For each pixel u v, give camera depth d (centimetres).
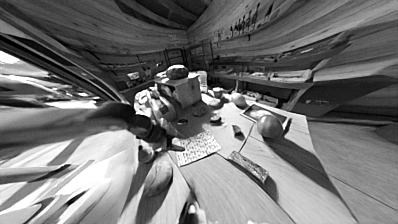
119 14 173.2
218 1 164.2
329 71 117.8
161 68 260.4
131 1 177.5
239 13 147.6
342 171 75.4
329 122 113.3
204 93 72.9
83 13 158.1
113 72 178.7
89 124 8.8
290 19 118.0
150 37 205.6
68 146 161.8
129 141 139.8
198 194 17.8
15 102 35.9
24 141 10.1
